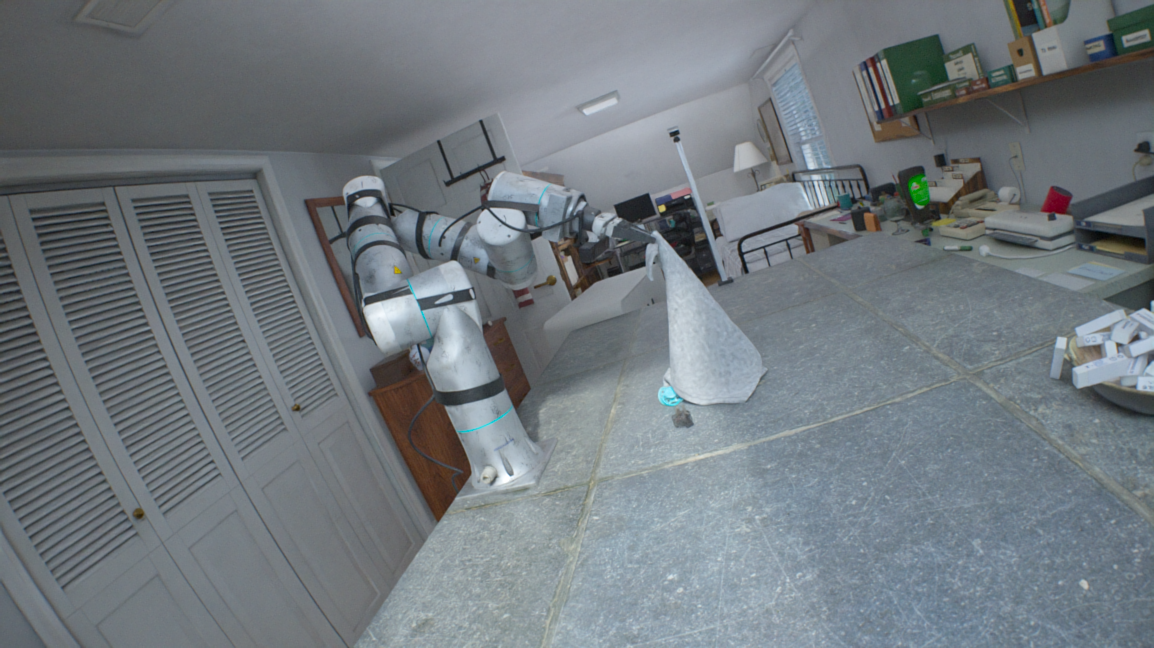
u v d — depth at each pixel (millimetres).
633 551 636
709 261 6325
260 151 2067
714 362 996
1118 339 446
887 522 496
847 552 483
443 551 796
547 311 3154
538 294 3139
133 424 1253
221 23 1064
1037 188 1513
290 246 2127
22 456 895
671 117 5943
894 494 531
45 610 796
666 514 690
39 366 999
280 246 2114
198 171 1692
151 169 1461
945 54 1685
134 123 1265
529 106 3429
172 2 883
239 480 1565
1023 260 1134
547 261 3070
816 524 547
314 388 2101
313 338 2171
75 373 1097
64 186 1159
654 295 2556
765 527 581
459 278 910
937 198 1982
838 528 524
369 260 959
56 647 782
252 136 1872
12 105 835
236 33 1143
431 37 1757
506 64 2396
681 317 986
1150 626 239
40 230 1068
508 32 1997
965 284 998
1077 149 1234
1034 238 1163
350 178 2750
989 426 553
